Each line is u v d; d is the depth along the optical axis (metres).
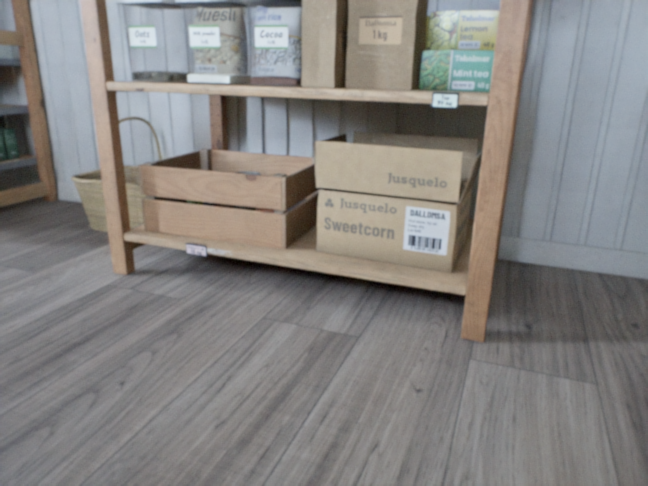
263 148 1.607
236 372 0.873
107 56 1.117
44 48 1.791
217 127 1.586
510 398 0.818
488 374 0.882
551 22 1.228
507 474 0.663
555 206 1.353
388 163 1.002
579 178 1.307
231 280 1.251
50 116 1.871
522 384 0.856
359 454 0.692
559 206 1.343
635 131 1.233
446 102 0.879
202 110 1.638
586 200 1.322
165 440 0.711
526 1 0.794
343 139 1.216
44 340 0.962
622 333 1.033
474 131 1.363
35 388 0.819
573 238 1.354
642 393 0.838
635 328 1.054
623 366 0.915
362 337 0.996
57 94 1.829
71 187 1.927
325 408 0.785
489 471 0.667
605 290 1.238
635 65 1.194
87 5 1.078
